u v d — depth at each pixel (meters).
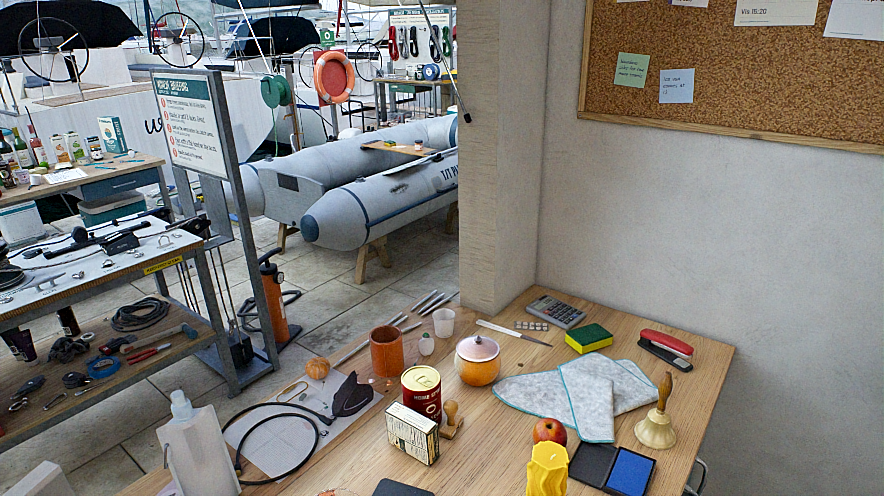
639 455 0.941
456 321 1.402
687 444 0.975
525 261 1.506
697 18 1.060
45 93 6.924
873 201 0.986
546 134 1.394
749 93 1.050
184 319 2.361
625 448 0.953
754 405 1.296
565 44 1.269
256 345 2.837
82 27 9.490
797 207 1.078
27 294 1.694
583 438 0.983
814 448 1.234
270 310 2.730
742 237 1.172
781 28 0.973
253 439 1.016
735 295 1.229
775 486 1.336
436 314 1.349
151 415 2.329
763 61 1.013
